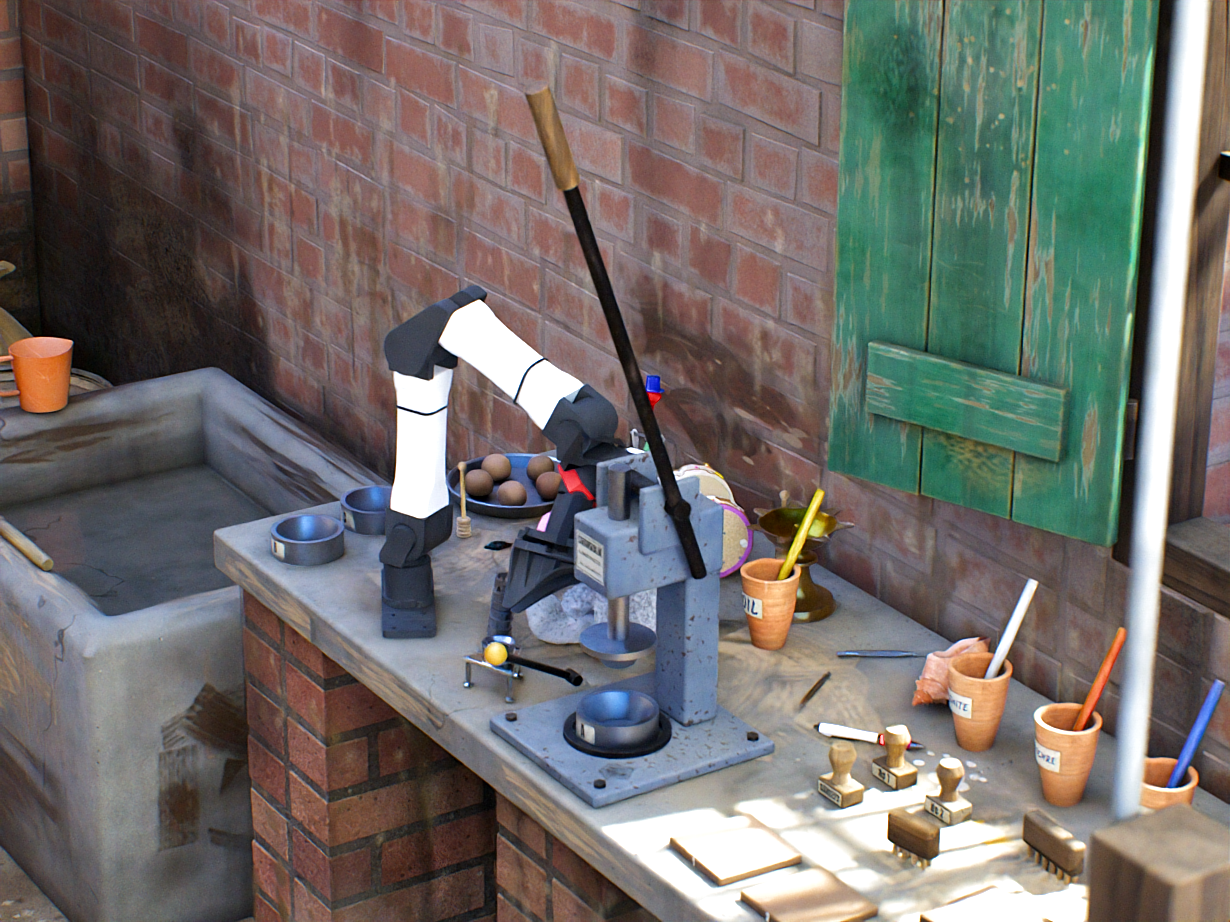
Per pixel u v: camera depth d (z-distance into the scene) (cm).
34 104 626.2
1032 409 348.6
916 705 368.8
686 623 353.9
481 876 430.4
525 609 372.0
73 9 597.7
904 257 355.2
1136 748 166.0
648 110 426.0
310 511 423.3
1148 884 162.3
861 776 351.6
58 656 457.9
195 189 564.5
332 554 407.2
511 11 452.6
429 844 423.1
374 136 499.2
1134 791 167.0
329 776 409.2
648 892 332.7
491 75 461.9
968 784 350.0
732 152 409.6
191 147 562.1
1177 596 350.4
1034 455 350.4
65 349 538.2
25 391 532.6
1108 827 166.1
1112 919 165.6
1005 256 346.6
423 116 482.9
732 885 328.1
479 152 469.4
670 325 431.9
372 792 414.3
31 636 466.6
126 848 463.4
